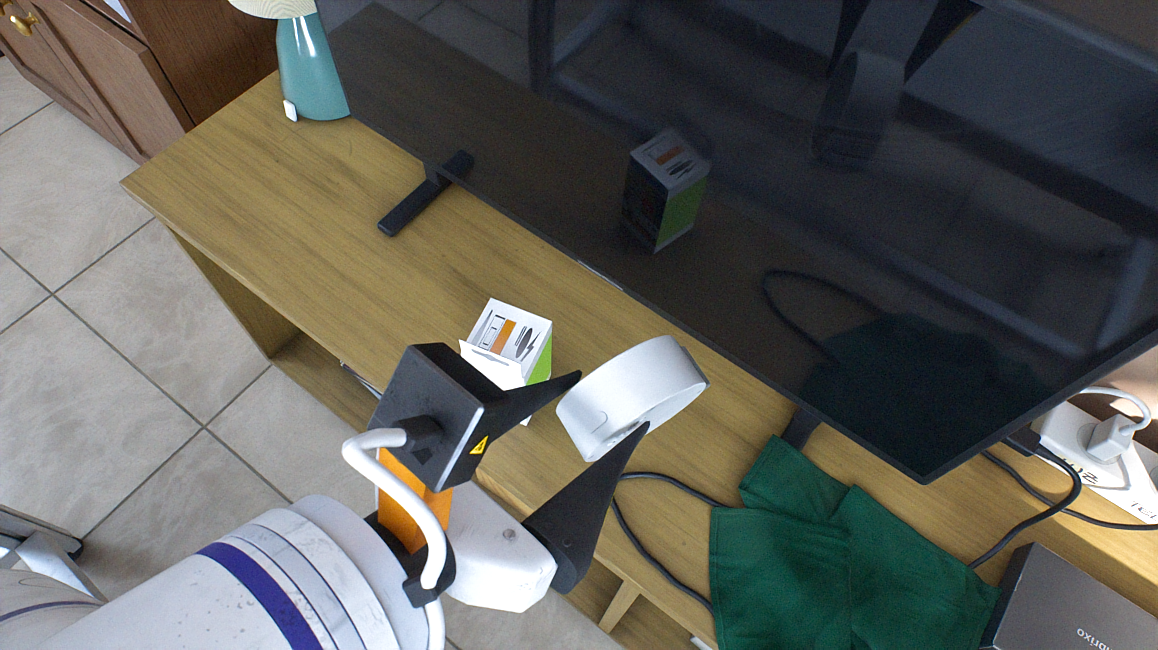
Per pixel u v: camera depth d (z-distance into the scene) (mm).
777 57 422
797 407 748
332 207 849
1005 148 376
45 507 1213
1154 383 718
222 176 865
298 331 1297
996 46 343
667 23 455
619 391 434
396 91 733
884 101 400
